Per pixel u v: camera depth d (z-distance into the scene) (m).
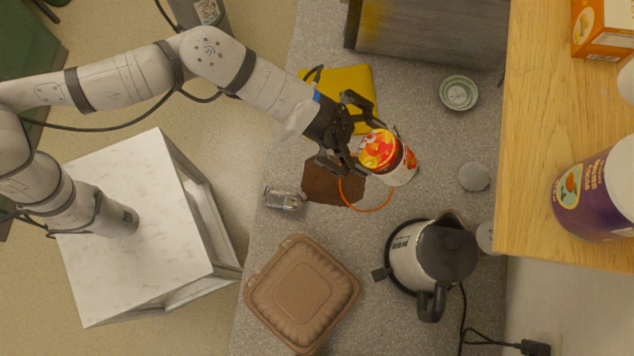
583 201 0.506
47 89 0.607
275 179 1.105
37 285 1.925
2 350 1.862
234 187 2.031
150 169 1.316
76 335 1.878
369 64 1.180
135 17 2.233
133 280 1.240
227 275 1.476
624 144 0.464
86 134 2.087
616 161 0.460
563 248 0.562
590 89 0.613
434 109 1.151
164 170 1.315
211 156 2.065
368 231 1.076
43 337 1.875
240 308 1.033
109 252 1.258
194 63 0.625
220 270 1.352
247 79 0.659
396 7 0.974
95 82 0.607
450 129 1.138
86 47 2.192
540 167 0.587
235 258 1.820
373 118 0.790
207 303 1.911
